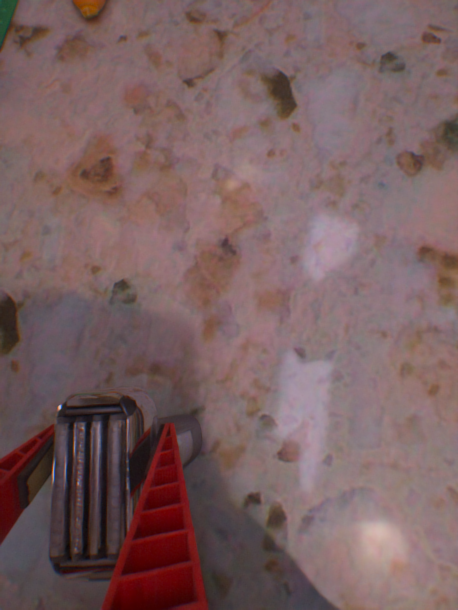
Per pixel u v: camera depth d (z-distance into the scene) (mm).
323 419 269
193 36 349
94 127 336
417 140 310
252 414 274
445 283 283
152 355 289
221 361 284
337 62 331
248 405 275
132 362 289
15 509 118
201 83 338
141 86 342
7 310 305
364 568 248
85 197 322
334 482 260
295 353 281
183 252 305
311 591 247
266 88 331
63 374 291
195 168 320
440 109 314
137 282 302
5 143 340
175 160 323
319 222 301
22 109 346
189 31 351
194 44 347
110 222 315
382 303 284
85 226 316
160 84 341
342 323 283
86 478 127
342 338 280
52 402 287
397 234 294
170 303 296
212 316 291
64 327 299
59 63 354
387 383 271
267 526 257
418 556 247
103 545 123
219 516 261
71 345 295
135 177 323
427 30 331
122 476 126
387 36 333
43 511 271
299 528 256
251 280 295
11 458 127
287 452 266
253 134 323
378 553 249
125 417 132
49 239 316
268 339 284
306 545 253
